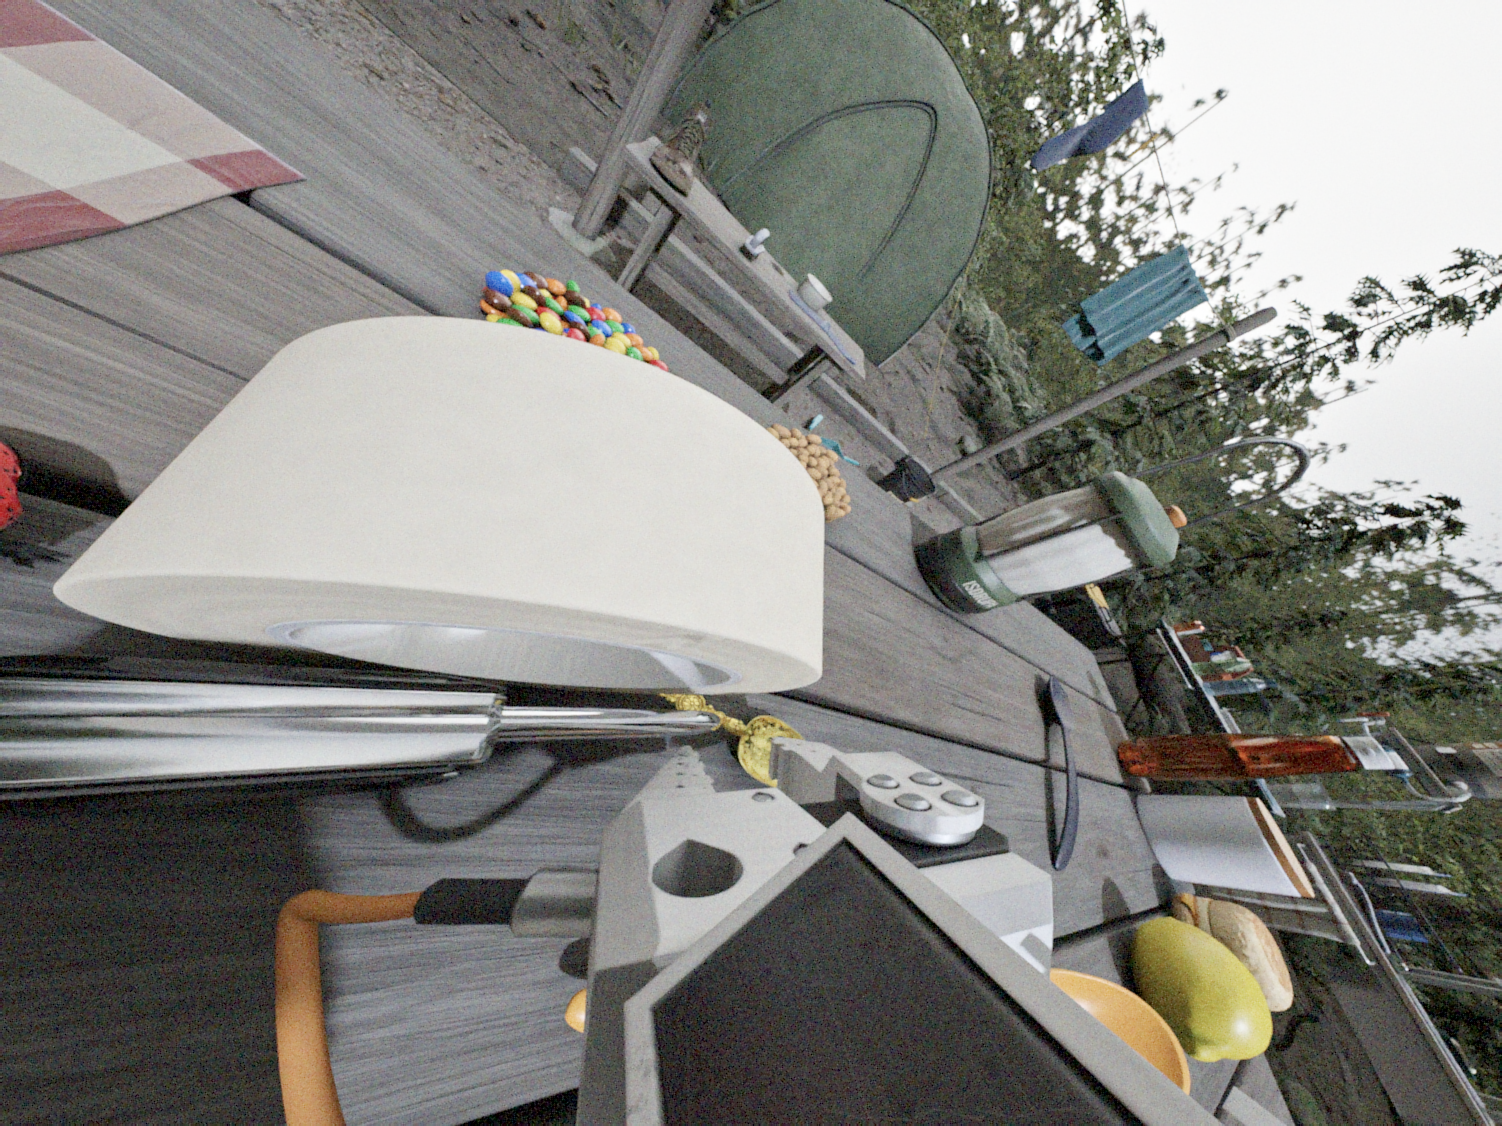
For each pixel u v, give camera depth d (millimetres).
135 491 100
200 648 96
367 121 193
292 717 68
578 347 57
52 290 105
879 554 355
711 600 53
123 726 57
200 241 130
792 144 2506
